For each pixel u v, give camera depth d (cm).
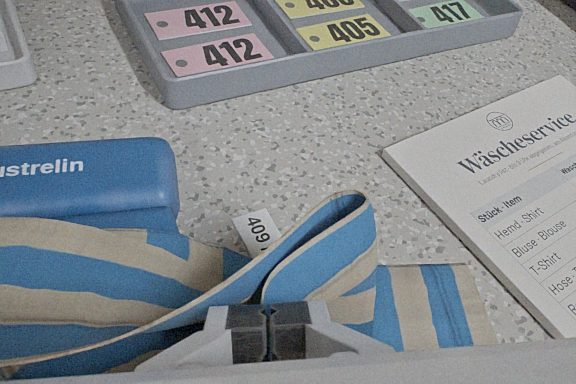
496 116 28.8
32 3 29.1
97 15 29.4
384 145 26.6
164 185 19.8
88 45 27.7
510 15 33.5
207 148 24.5
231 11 30.9
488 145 27.1
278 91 27.9
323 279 15.5
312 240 15.0
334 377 8.3
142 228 18.5
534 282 22.0
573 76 33.8
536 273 22.3
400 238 23.0
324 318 12.6
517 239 23.4
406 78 30.6
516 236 23.5
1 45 25.8
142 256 16.6
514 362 8.8
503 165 26.3
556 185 26.1
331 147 25.9
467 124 27.9
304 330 12.3
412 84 30.3
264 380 8.2
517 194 25.2
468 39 33.1
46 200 18.5
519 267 22.4
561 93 31.3
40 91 25.0
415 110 28.8
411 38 30.3
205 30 29.3
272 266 14.9
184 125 25.1
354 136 26.7
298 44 28.6
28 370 13.2
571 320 21.1
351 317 18.8
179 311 12.8
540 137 28.3
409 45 30.6
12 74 24.0
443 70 31.7
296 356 12.4
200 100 25.7
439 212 24.0
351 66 29.4
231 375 8.3
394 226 23.4
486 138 27.4
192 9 30.4
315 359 9.0
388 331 19.8
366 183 24.8
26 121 23.6
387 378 8.3
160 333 14.4
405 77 30.6
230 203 22.7
